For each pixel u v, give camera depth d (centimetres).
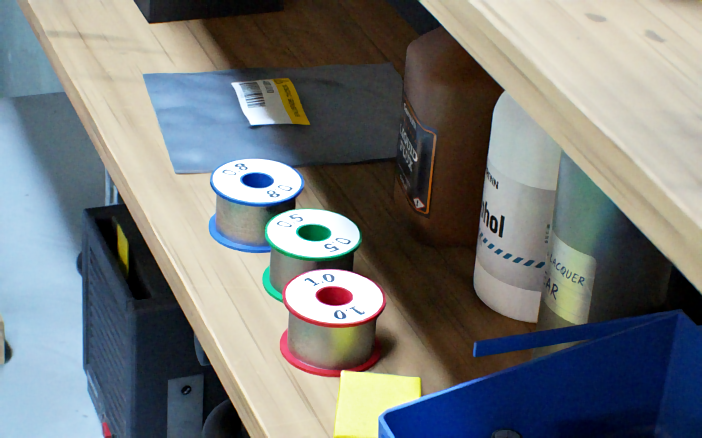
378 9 142.6
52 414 168.5
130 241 156.1
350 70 131.5
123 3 140.5
